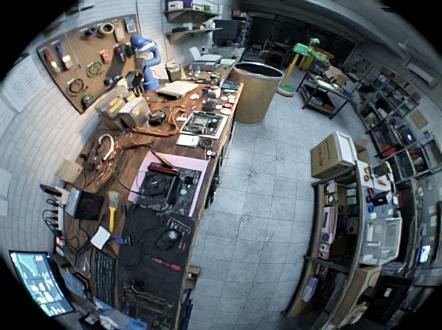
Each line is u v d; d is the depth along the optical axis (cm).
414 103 87.8
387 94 163.9
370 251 48.4
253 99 142.7
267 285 102.3
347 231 115.4
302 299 78.9
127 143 59.3
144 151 58.1
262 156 171.2
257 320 73.2
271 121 201.5
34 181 22.2
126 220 43.7
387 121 160.7
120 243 37.6
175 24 63.8
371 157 201.0
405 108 120.3
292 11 134.7
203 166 56.2
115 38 29.9
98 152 55.0
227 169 159.4
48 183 32.3
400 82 90.6
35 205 21.1
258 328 63.8
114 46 35.1
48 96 18.3
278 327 62.5
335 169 130.0
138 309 22.7
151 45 40.4
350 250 100.7
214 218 134.4
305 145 187.4
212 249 119.7
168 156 56.8
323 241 107.7
